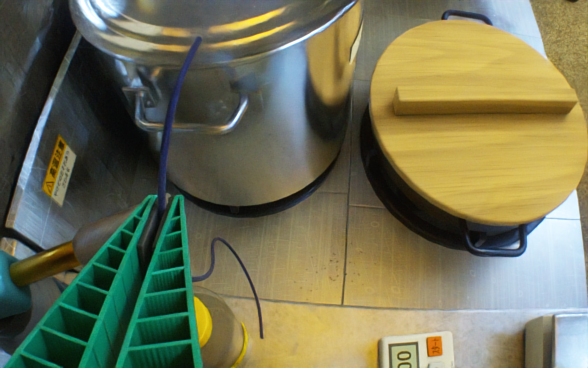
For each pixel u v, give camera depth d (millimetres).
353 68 464
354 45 418
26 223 371
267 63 339
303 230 600
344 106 499
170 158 485
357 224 603
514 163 519
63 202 440
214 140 422
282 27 329
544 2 1704
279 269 579
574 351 333
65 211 445
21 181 369
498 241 575
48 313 102
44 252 215
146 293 115
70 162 449
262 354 403
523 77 575
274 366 398
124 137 589
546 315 367
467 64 583
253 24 329
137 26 333
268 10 332
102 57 365
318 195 621
